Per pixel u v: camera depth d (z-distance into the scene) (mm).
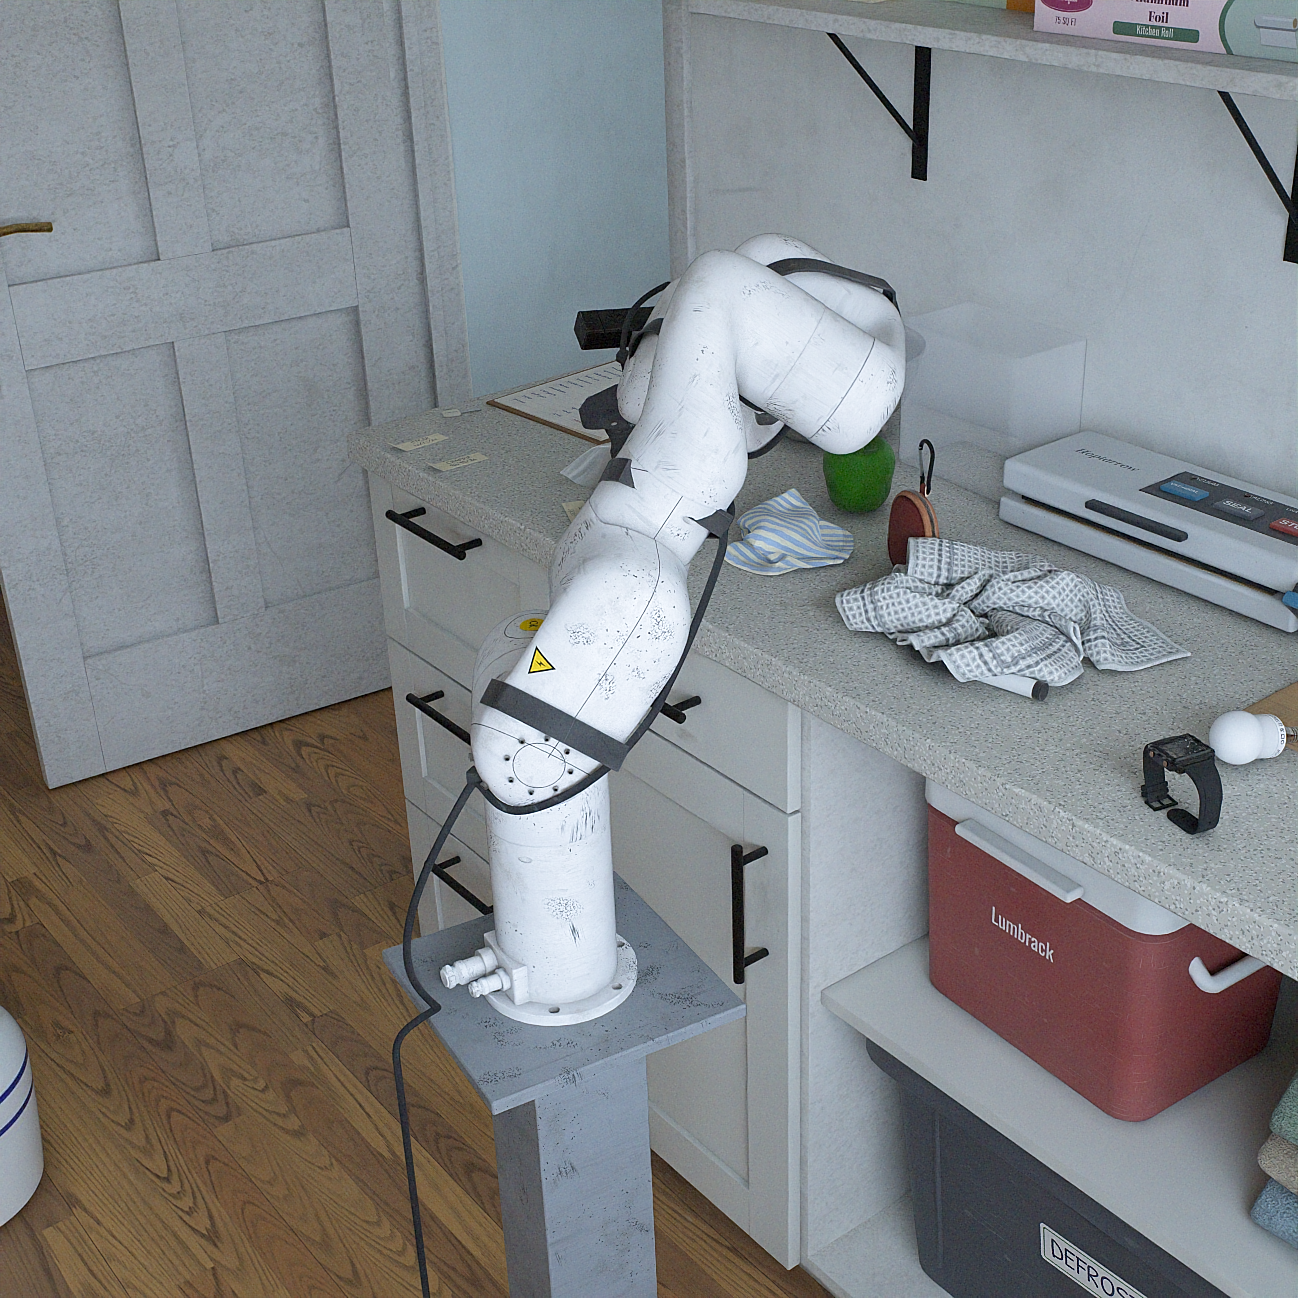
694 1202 2334
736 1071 2063
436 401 3461
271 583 3388
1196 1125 1721
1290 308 1855
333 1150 2443
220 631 3354
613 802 2099
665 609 1187
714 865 1964
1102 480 1865
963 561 1763
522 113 3479
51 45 2832
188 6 2918
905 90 2188
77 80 2871
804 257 1342
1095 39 1681
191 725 3396
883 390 1245
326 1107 2520
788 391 1246
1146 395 2037
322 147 3123
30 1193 2370
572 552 1226
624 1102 1473
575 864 1353
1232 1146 1694
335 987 2759
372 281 3250
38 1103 2549
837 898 1886
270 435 3274
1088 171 2006
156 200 2994
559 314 3696
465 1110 2504
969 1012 1873
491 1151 2430
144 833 3165
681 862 2018
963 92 2116
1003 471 1936
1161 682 1637
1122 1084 1704
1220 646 1694
